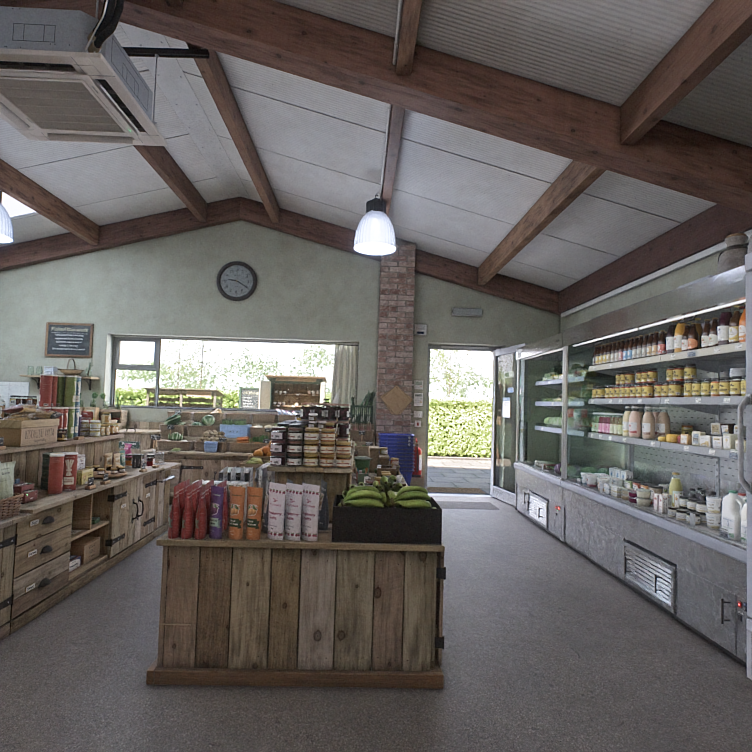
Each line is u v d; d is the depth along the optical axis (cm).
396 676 234.0
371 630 238.3
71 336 711.6
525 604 338.5
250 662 235.9
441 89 327.4
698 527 313.1
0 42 278.9
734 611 268.4
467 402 1302.5
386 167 454.4
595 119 329.6
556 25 283.0
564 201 422.9
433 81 327.5
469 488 802.3
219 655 235.6
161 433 657.9
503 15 286.7
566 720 213.7
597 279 606.3
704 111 313.5
